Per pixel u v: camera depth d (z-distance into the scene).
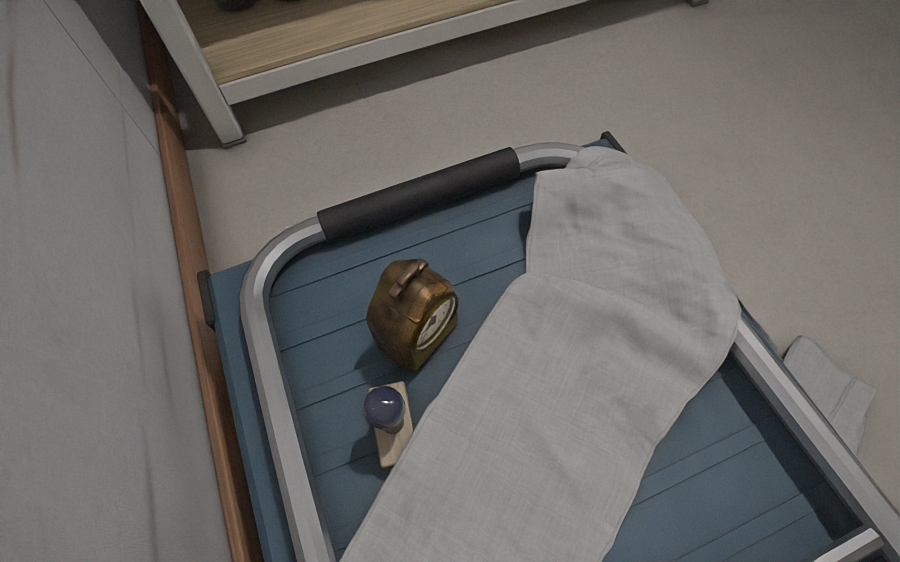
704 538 0.309
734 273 0.553
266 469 0.339
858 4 0.785
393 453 0.325
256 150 0.669
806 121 0.662
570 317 0.366
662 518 0.315
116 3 0.630
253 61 0.604
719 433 0.340
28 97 0.332
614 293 0.359
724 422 0.343
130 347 0.346
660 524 0.314
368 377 0.367
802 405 0.312
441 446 0.332
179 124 0.690
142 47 0.679
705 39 0.752
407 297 0.306
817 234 0.574
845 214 0.587
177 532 0.315
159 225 0.493
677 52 0.738
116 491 0.271
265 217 0.613
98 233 0.361
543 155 0.438
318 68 0.632
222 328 0.392
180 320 0.456
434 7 0.645
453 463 0.329
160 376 0.375
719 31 0.760
